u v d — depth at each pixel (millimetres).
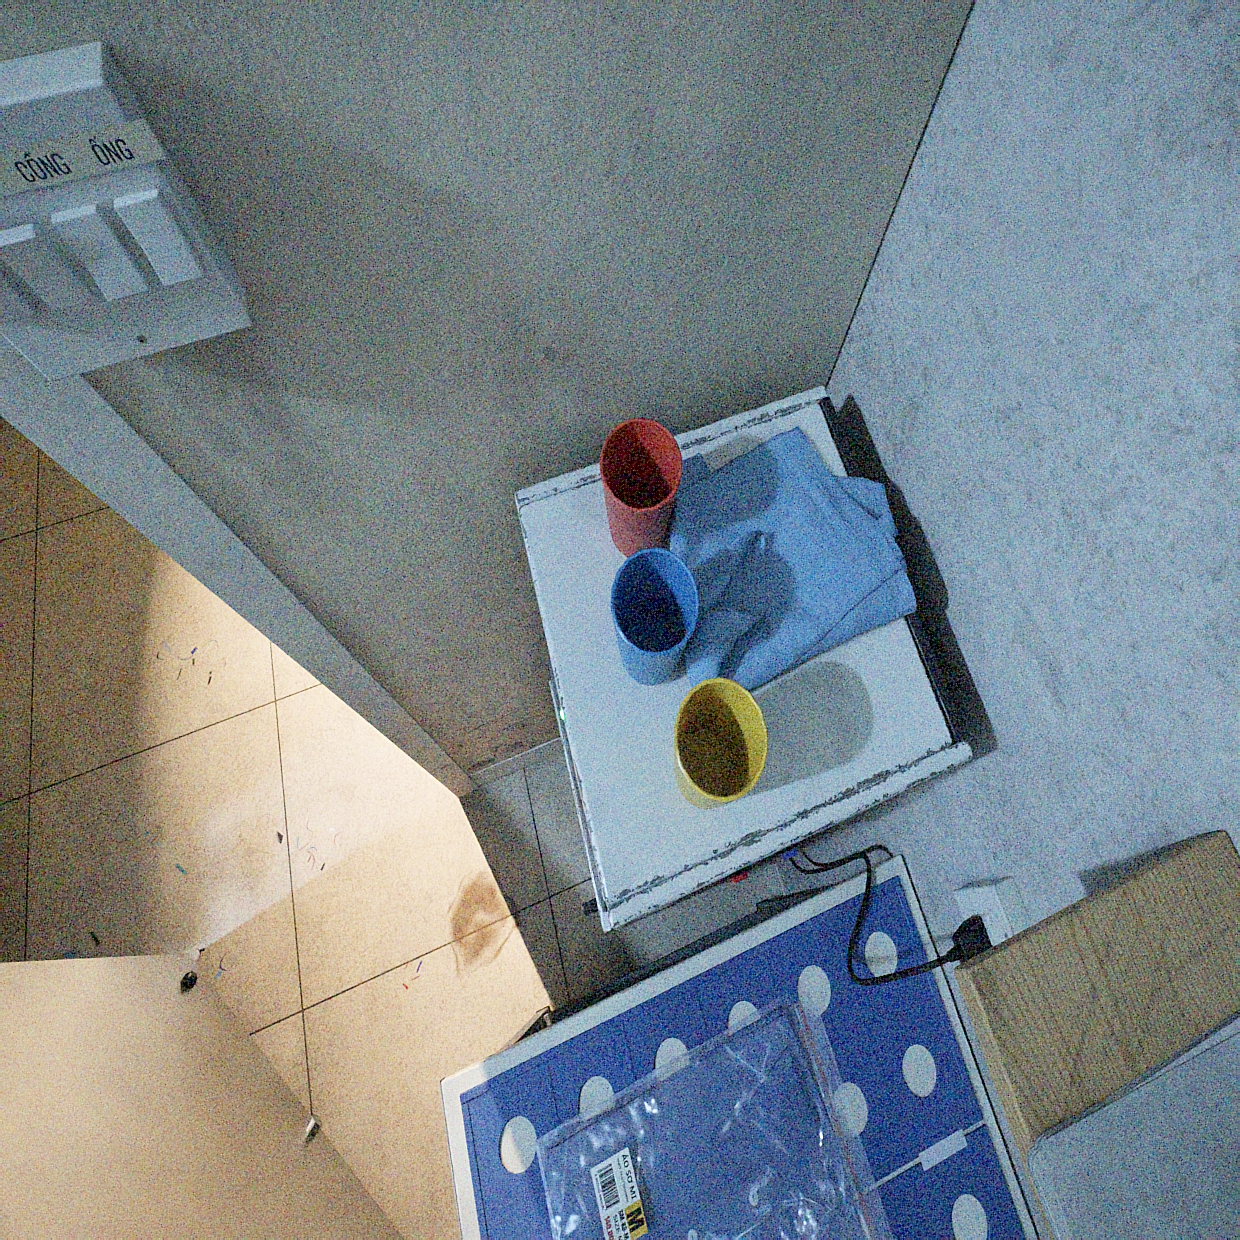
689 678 527
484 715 1171
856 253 580
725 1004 740
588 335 536
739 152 454
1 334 364
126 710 1566
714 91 412
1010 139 429
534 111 381
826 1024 738
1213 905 371
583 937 1459
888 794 524
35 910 1423
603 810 508
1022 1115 334
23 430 413
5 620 1620
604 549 578
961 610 588
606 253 479
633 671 516
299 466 530
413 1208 1291
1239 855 383
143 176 310
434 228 414
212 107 322
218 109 323
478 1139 688
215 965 1407
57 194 303
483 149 387
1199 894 373
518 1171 684
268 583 630
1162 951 362
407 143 368
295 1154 1178
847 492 604
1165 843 431
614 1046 721
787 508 590
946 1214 688
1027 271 438
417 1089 1354
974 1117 716
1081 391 418
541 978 1429
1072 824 511
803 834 511
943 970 772
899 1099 719
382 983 1411
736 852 504
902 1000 750
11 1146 773
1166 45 327
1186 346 349
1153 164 345
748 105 428
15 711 1552
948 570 594
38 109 277
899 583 554
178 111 318
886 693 549
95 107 284
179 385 433
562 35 355
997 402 491
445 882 1481
